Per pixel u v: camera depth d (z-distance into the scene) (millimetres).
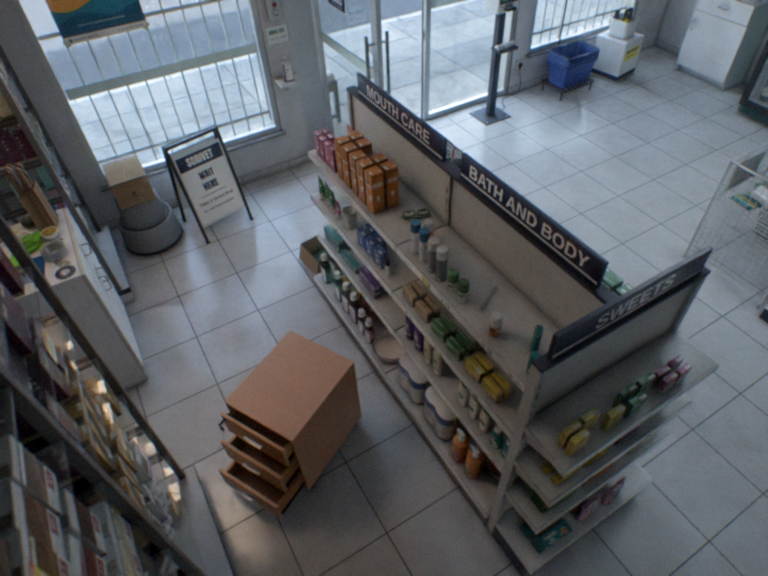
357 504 2547
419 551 2393
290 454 2292
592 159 4538
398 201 2470
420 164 2379
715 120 4949
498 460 2191
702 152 4579
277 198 4254
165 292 3558
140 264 3755
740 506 2493
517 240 1965
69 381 1597
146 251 3772
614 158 4542
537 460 1884
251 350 3204
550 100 5278
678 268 1600
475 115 5086
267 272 3668
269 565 2365
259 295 3519
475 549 2393
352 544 2420
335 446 2651
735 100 5209
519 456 1891
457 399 2397
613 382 1820
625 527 2442
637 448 2171
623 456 2158
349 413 2657
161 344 3251
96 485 1271
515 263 2037
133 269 3721
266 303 3467
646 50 6060
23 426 1093
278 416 2280
